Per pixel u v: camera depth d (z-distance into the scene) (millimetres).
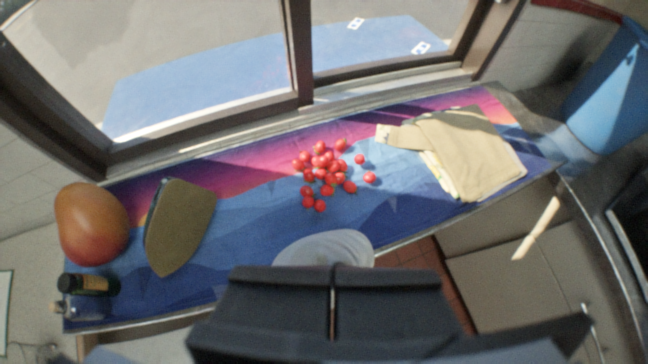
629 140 363
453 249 1011
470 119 405
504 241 693
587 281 383
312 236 203
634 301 255
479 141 391
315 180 392
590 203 390
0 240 396
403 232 341
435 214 354
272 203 373
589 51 539
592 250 365
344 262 138
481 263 809
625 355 238
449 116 411
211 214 341
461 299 1054
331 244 159
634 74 276
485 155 381
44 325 291
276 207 370
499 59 461
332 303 148
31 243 379
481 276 820
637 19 331
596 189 406
